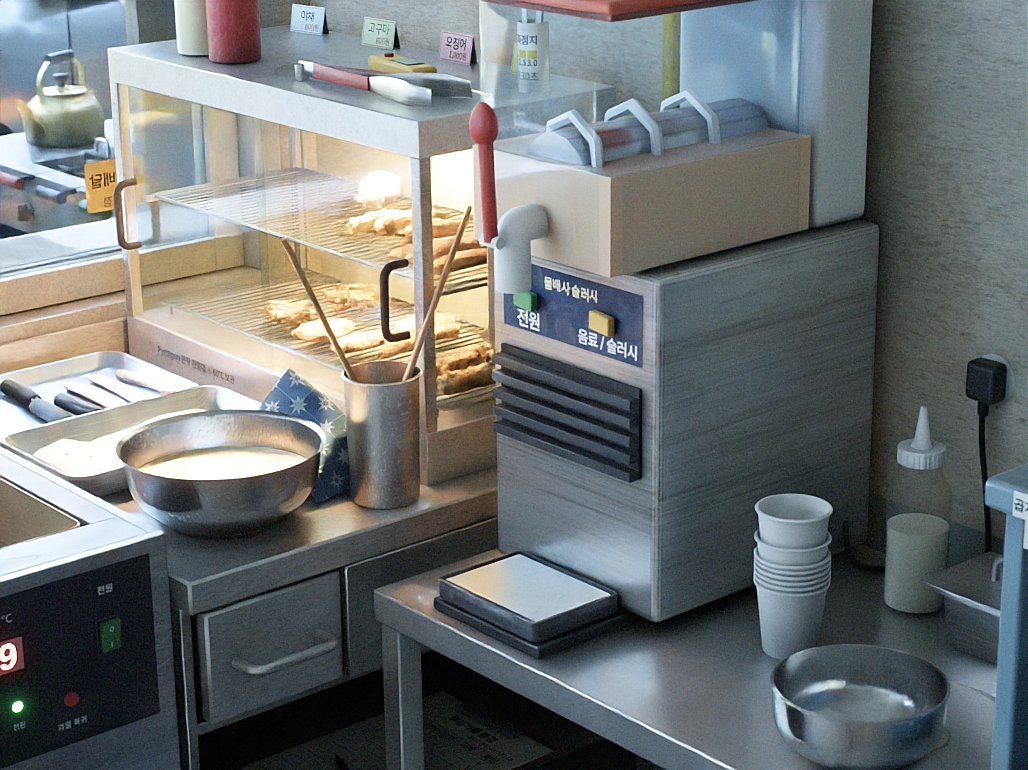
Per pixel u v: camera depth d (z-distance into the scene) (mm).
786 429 2151
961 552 2223
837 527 2240
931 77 2123
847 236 2144
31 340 2722
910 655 1902
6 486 2247
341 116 2332
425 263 2280
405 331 2337
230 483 2156
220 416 2347
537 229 2014
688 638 2098
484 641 2097
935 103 2126
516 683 2064
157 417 2512
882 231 2213
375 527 2251
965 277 2143
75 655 2069
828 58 2095
